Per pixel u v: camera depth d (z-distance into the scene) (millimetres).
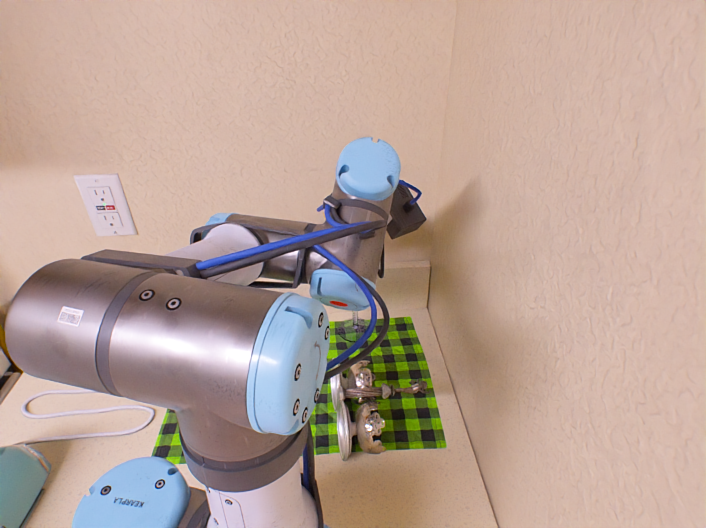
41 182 741
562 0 362
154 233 804
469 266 630
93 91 667
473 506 587
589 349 348
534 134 419
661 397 275
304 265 436
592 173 332
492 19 506
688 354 253
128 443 676
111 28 623
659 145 266
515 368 490
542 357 426
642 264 285
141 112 687
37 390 763
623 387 310
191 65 654
